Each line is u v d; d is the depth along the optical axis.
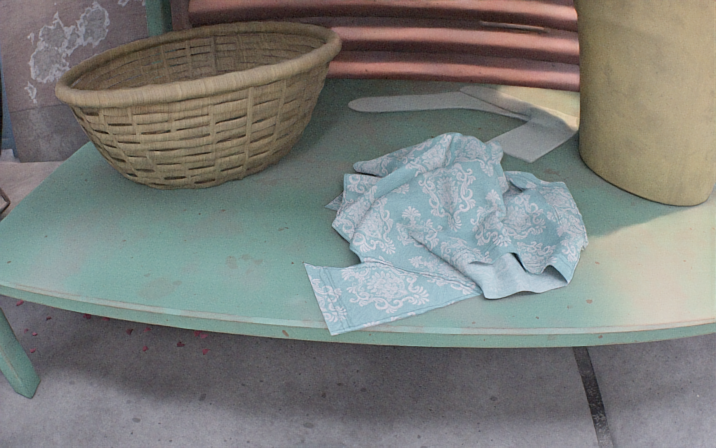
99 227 0.456
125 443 0.448
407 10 0.920
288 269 0.398
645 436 0.429
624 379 0.512
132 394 0.512
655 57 0.396
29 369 0.480
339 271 0.390
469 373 0.548
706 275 0.366
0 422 0.424
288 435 0.477
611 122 0.484
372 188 0.448
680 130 0.419
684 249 0.404
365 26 0.953
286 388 0.534
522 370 0.546
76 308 0.368
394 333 0.340
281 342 0.598
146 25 0.915
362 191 0.476
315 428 0.486
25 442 0.411
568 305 0.350
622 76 0.443
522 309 0.350
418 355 0.576
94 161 0.602
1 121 0.620
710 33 0.336
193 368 0.555
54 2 0.881
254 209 0.482
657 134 0.439
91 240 0.436
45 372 0.521
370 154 0.590
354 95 0.796
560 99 0.799
